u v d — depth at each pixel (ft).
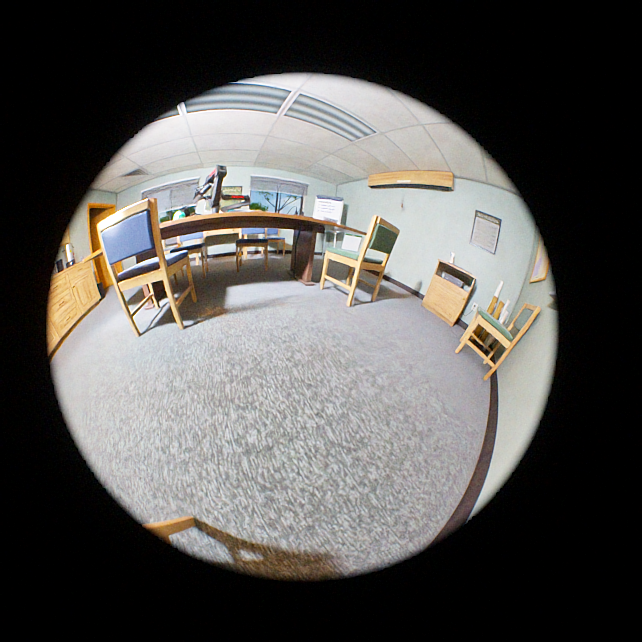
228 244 9.925
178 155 2.414
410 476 0.855
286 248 12.323
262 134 2.882
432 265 5.677
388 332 3.428
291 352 2.546
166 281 1.938
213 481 0.775
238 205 3.546
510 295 1.940
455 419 1.357
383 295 5.894
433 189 3.591
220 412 1.484
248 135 2.782
